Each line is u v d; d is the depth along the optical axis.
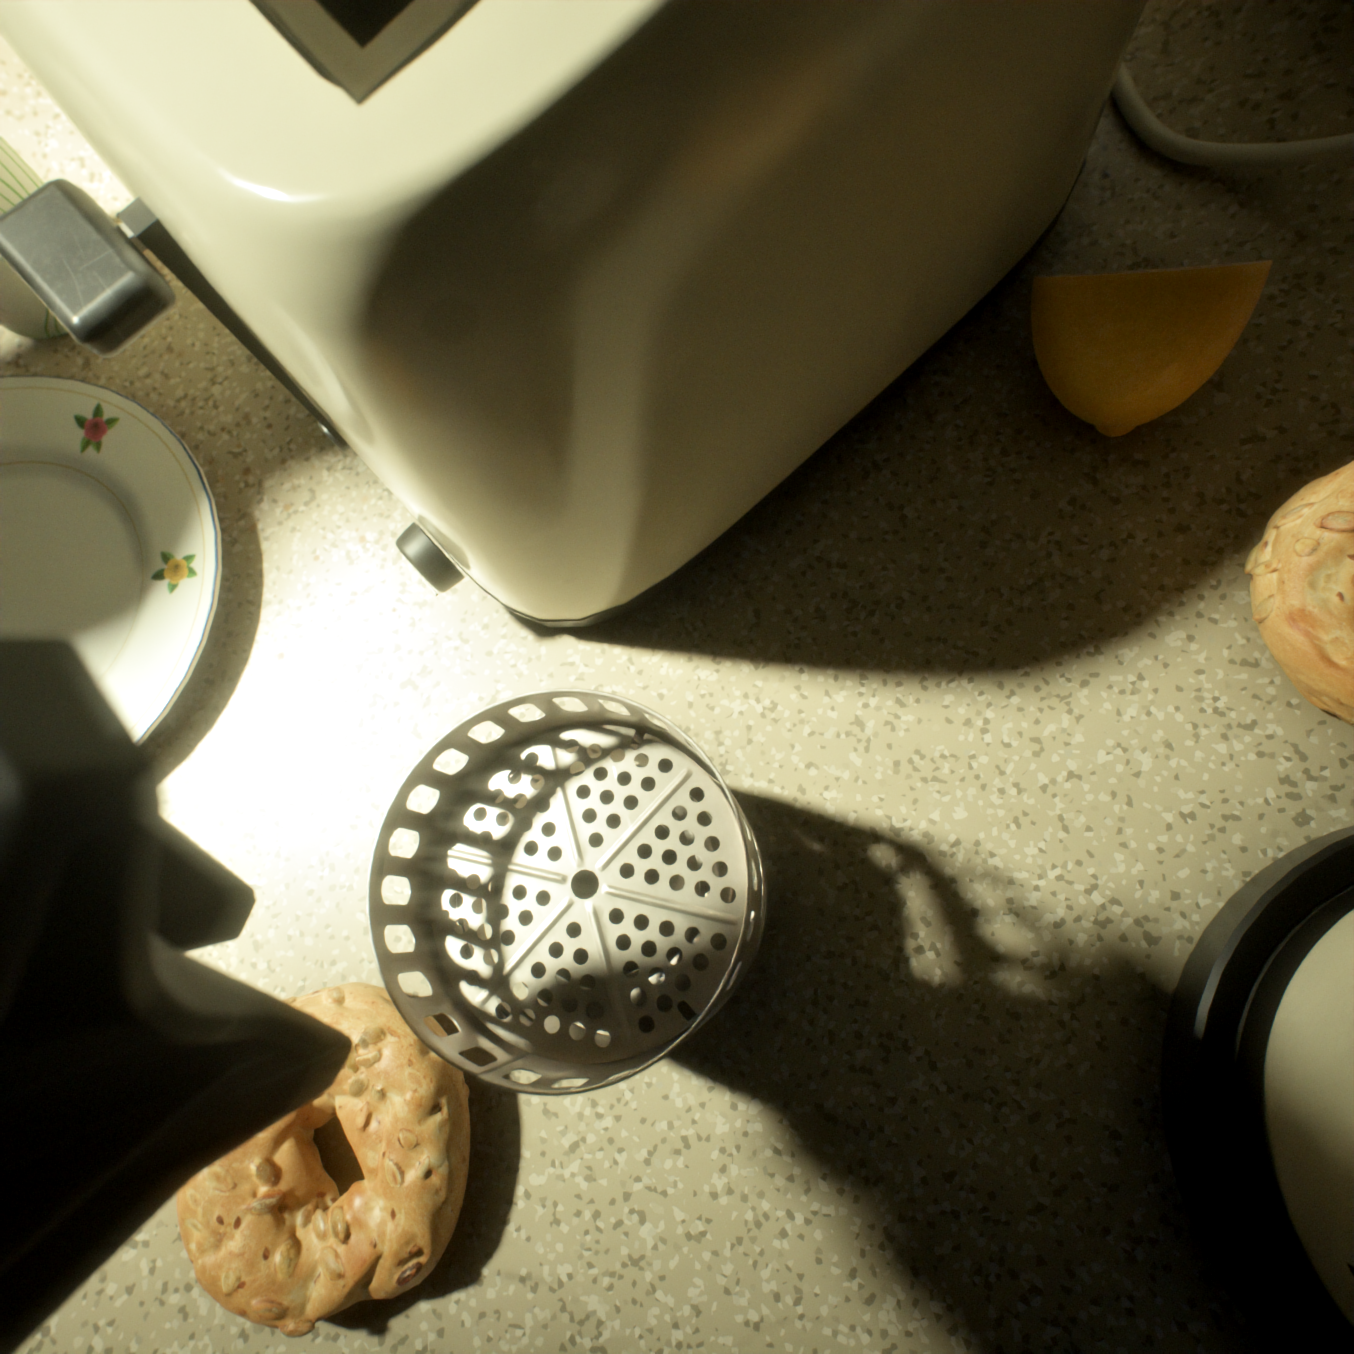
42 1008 0.094
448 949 0.243
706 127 0.179
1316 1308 0.246
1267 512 0.310
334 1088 0.290
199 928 0.182
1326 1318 0.243
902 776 0.309
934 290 0.293
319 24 0.166
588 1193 0.295
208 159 0.166
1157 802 0.295
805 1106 0.290
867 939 0.299
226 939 0.190
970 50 0.217
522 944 0.239
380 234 0.163
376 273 0.168
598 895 0.238
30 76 0.437
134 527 0.367
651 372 0.222
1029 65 0.238
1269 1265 0.250
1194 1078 0.257
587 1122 0.299
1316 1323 0.249
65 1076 0.115
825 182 0.214
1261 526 0.310
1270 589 0.286
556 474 0.234
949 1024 0.289
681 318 0.214
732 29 0.169
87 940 0.092
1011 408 0.332
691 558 0.321
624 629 0.336
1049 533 0.320
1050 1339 0.268
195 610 0.348
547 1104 0.303
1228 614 0.305
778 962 0.301
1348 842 0.264
